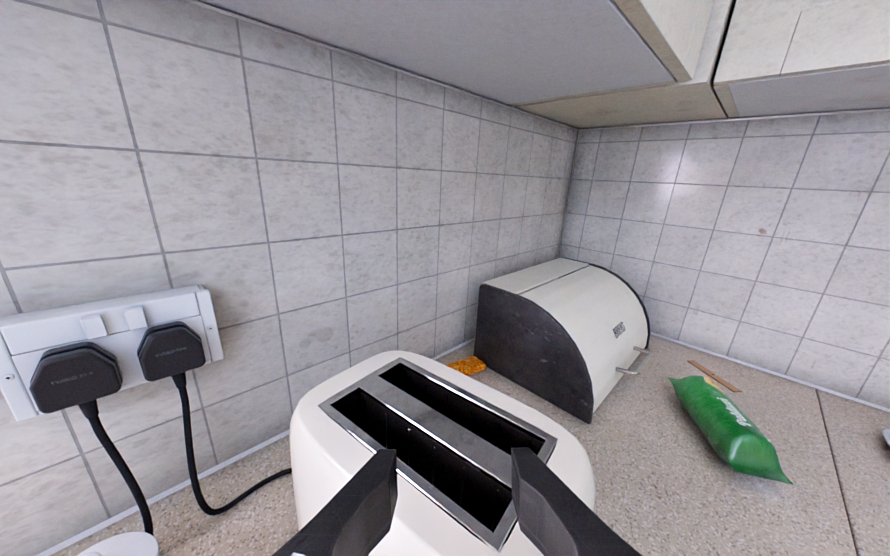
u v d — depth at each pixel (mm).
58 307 280
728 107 584
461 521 188
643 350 664
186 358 311
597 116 718
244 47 325
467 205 636
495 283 640
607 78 457
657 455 471
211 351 346
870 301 584
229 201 351
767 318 688
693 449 485
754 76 426
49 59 244
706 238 735
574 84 492
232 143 339
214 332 343
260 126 353
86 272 287
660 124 754
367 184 466
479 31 330
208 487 392
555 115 729
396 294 562
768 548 356
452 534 182
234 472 413
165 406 358
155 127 295
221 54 314
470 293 722
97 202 281
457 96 544
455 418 311
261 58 338
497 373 651
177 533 342
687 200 746
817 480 443
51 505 311
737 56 434
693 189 734
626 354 649
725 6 422
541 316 548
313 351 474
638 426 526
